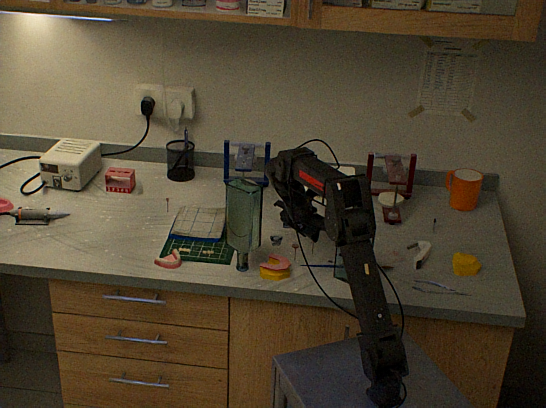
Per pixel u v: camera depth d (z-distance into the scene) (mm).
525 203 2357
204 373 2070
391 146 2328
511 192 2346
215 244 2040
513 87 2192
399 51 2187
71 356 2107
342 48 2206
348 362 1736
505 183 2335
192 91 2306
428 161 2335
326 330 1946
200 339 2015
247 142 2266
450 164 2330
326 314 1923
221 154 2400
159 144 2434
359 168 2358
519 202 2358
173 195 2269
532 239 2412
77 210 2181
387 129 2304
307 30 2195
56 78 2375
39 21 2295
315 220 1893
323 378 1689
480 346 1904
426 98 2241
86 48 2314
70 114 2427
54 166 2236
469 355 1922
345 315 1916
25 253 1989
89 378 2137
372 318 1583
